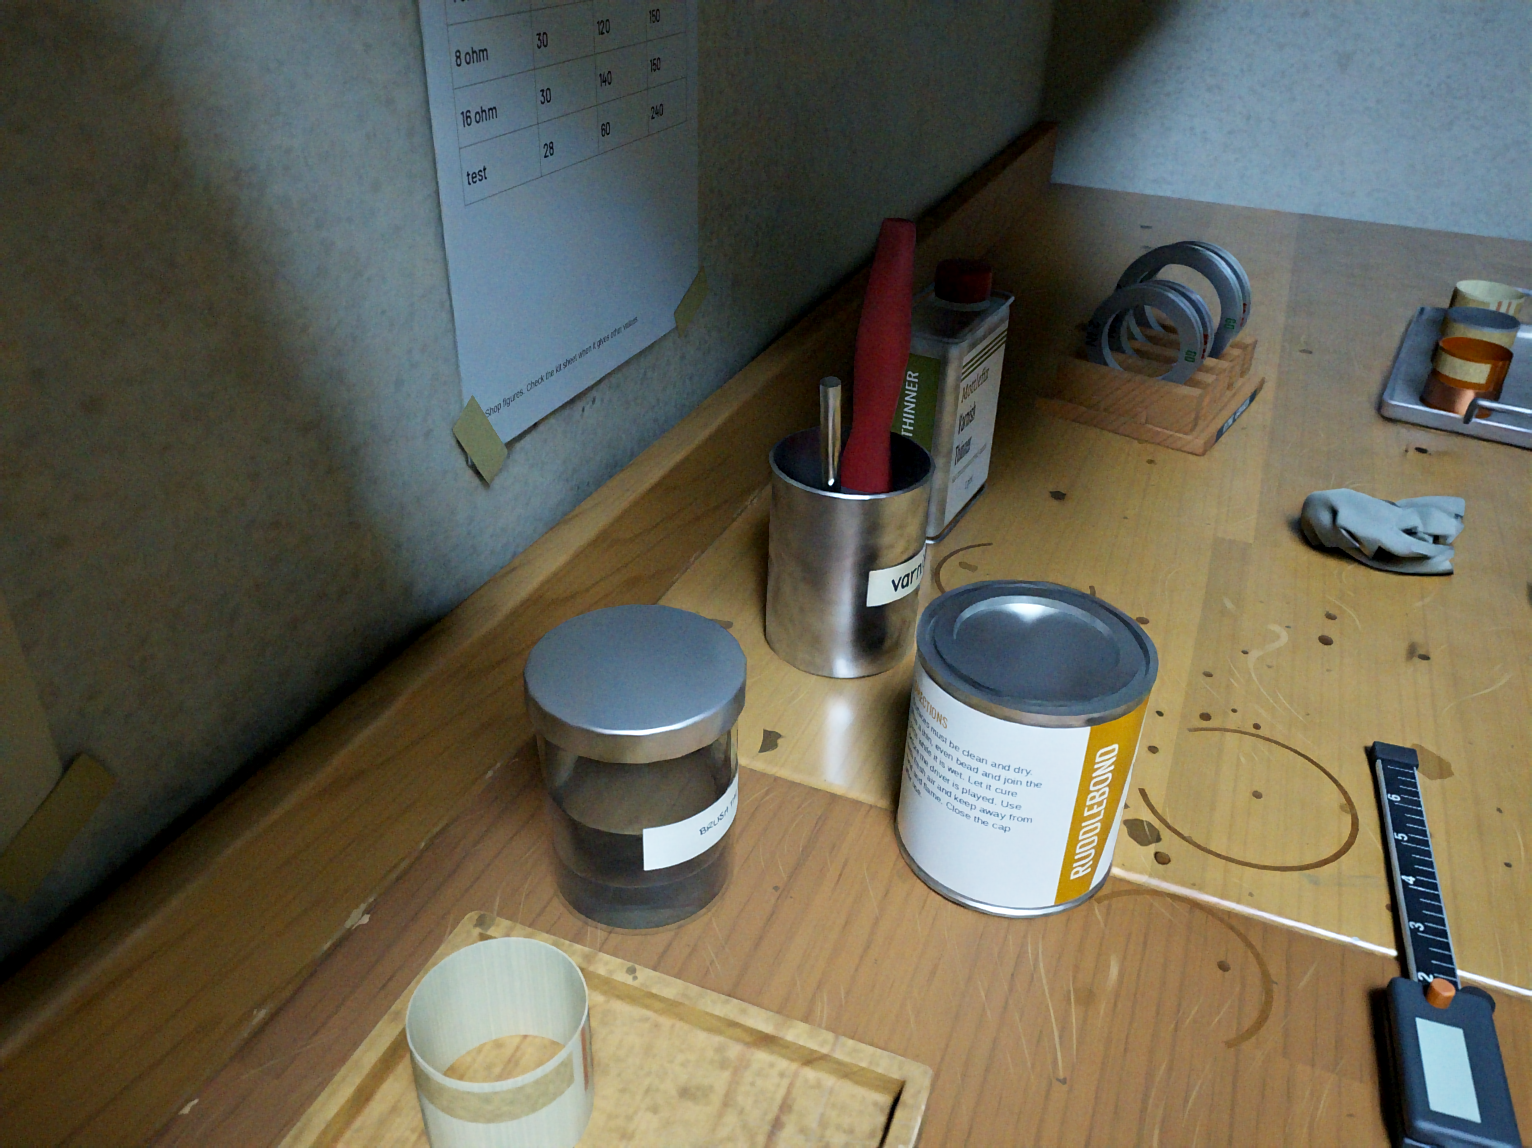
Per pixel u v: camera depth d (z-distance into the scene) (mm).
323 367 409
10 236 296
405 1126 367
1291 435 849
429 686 457
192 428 362
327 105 384
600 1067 387
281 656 421
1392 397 908
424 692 455
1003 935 448
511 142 474
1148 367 845
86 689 347
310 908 419
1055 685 424
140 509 351
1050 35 1437
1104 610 461
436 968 364
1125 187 1490
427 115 429
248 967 395
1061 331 1019
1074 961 438
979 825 438
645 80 561
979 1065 400
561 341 543
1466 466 815
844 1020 413
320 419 413
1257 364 968
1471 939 454
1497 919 463
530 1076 334
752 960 434
